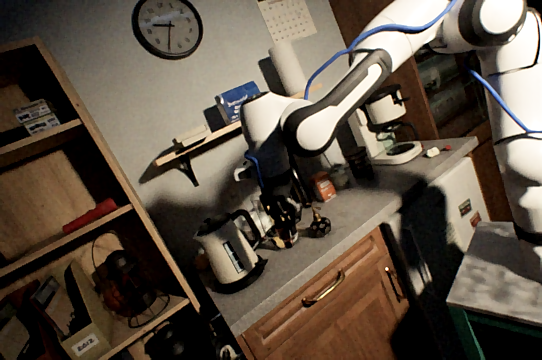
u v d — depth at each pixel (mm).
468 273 840
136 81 1229
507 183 732
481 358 800
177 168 1307
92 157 1149
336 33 1665
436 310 1174
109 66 1186
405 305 1140
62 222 1111
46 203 1089
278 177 669
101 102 1176
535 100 593
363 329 1051
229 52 1399
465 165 1240
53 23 1106
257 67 1462
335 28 1662
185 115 1317
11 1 1054
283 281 884
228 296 936
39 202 1080
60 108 1030
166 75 1280
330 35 1648
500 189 1723
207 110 1359
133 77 1224
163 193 1283
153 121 1261
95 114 1168
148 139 1253
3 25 1046
